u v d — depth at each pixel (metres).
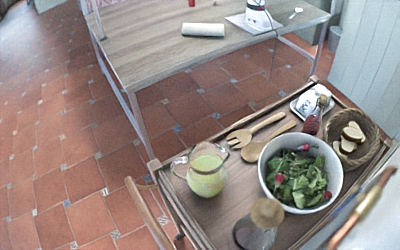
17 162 1.587
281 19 1.550
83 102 2.051
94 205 1.398
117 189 1.488
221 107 1.963
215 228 0.584
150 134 1.792
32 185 1.457
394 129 1.619
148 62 1.200
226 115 1.905
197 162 0.620
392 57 1.400
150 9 1.704
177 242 1.262
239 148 0.751
